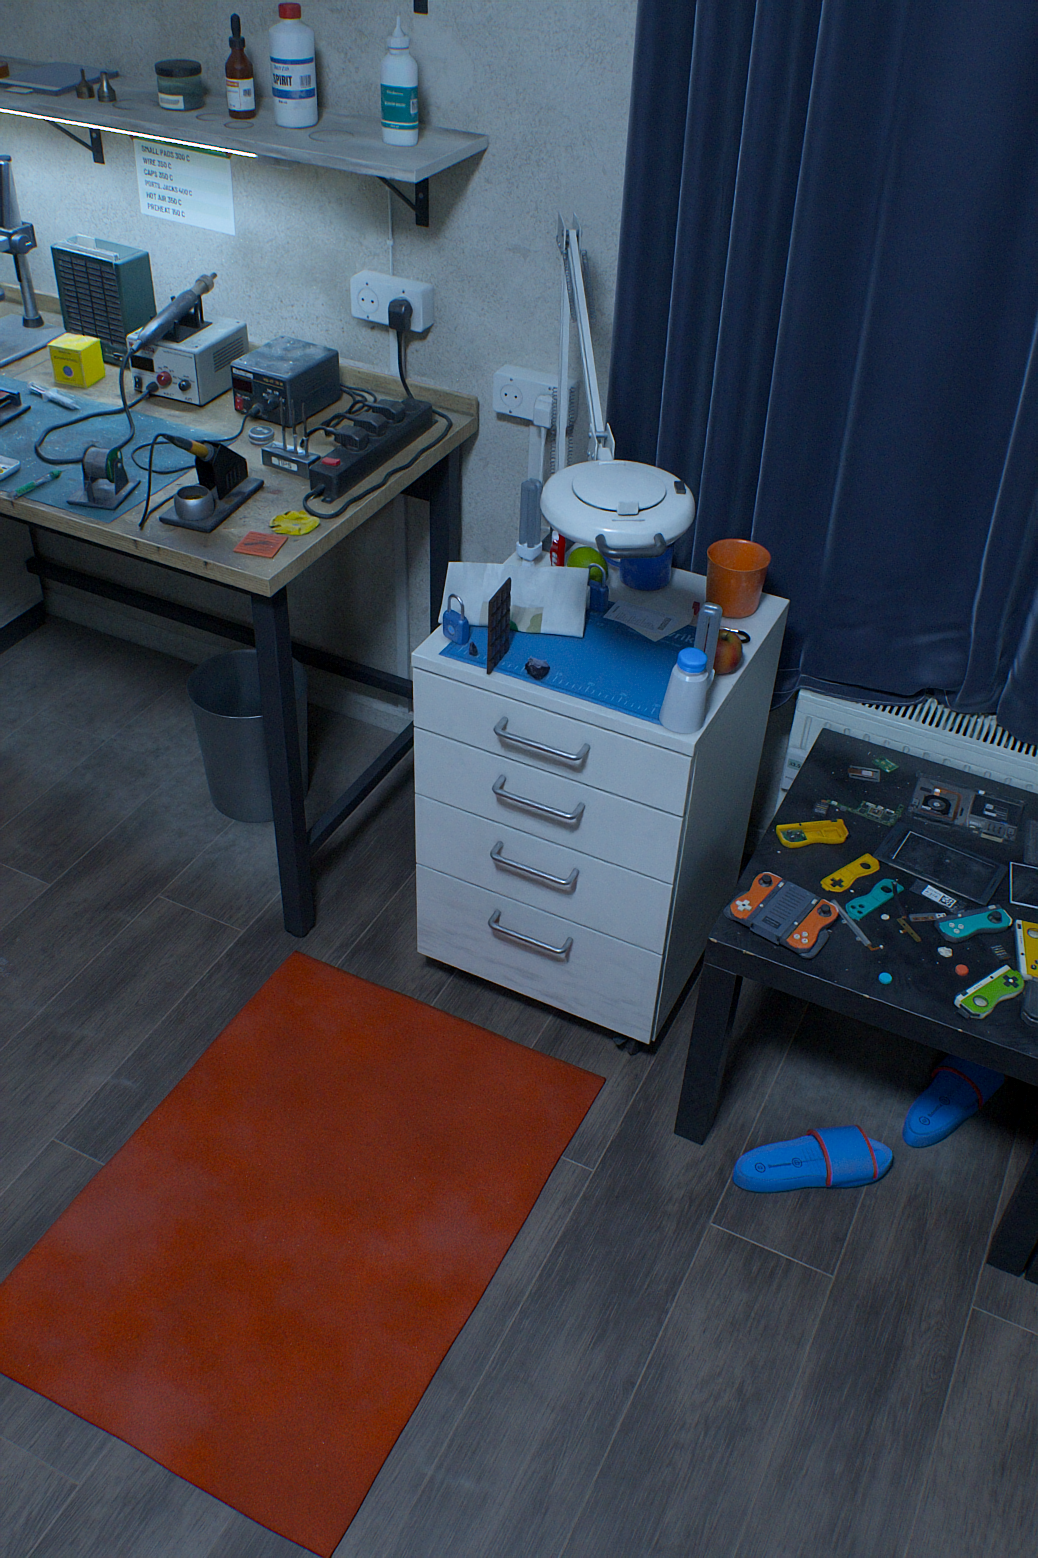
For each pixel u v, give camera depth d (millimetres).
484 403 2412
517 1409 1828
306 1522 1696
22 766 2834
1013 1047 1763
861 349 1977
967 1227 2067
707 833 2097
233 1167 2099
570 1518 1721
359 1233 2019
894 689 2239
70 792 2775
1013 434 1930
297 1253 1990
